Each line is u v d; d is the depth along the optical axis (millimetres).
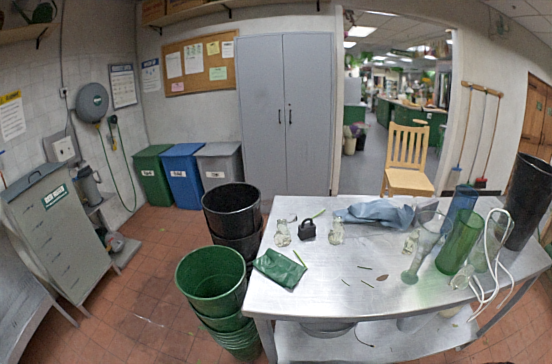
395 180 1935
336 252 666
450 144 2101
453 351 741
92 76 1472
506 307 520
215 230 832
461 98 1843
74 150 1365
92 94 1401
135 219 2201
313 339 908
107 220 1851
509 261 455
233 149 2123
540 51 1098
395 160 2140
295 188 2144
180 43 1972
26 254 759
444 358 724
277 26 1836
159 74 2163
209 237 1978
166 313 1181
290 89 1732
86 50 1289
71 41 1058
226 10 1693
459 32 1494
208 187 2218
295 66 1640
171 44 1977
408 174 2043
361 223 793
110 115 1845
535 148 1804
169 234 1994
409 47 5554
